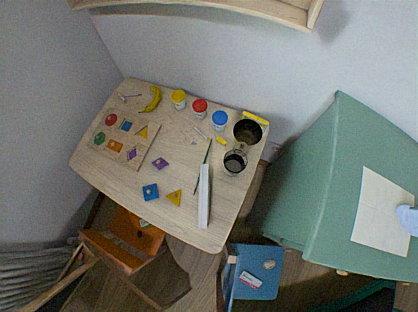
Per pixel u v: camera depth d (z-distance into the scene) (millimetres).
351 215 265
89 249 576
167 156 643
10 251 405
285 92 510
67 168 713
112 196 594
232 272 516
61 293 338
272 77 481
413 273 182
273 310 781
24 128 432
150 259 677
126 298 832
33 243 549
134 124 684
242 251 703
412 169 282
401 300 590
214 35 430
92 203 985
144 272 905
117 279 880
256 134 541
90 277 873
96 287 848
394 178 280
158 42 534
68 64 518
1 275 272
